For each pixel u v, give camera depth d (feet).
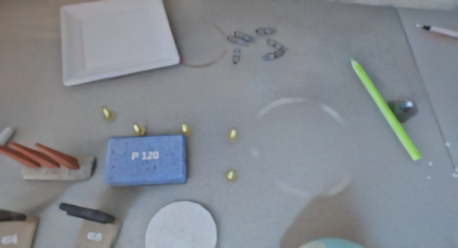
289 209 0.978
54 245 0.880
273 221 0.955
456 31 1.485
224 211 0.962
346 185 1.033
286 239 0.929
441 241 0.955
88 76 1.140
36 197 0.948
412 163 1.092
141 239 0.903
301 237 0.934
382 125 1.171
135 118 1.118
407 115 1.139
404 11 1.545
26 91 1.151
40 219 0.915
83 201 0.950
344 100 1.223
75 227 0.909
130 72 1.163
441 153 1.122
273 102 1.195
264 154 1.075
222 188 1.001
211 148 1.074
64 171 0.964
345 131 1.146
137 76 1.221
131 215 0.937
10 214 0.777
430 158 1.108
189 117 1.135
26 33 1.305
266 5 1.503
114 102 1.149
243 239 0.921
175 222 0.913
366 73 1.307
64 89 1.166
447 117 1.210
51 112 1.110
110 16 1.355
